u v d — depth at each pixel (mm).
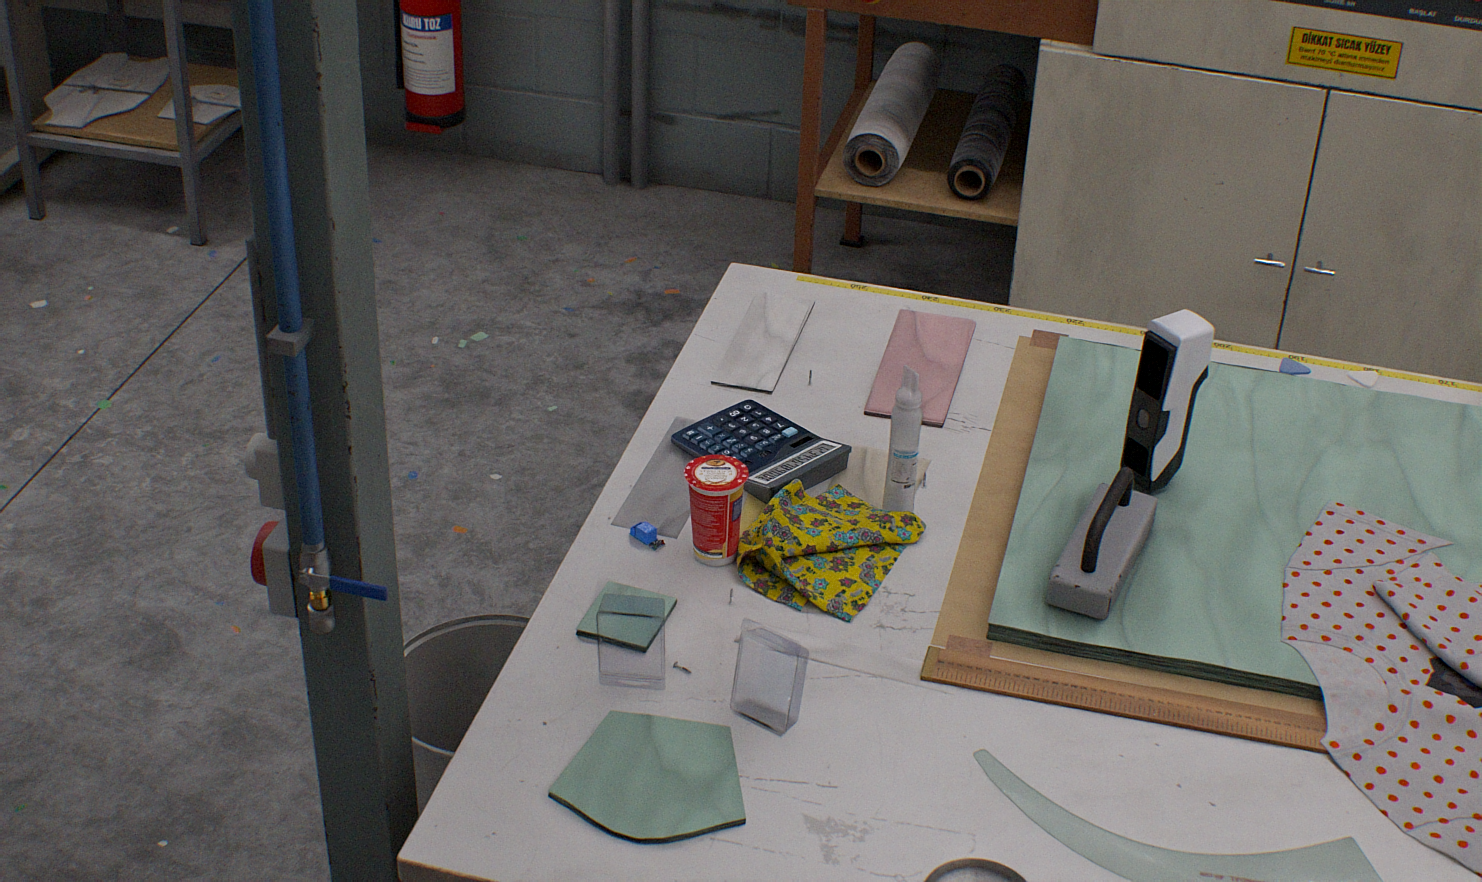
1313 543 2225
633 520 2259
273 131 1633
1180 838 1860
